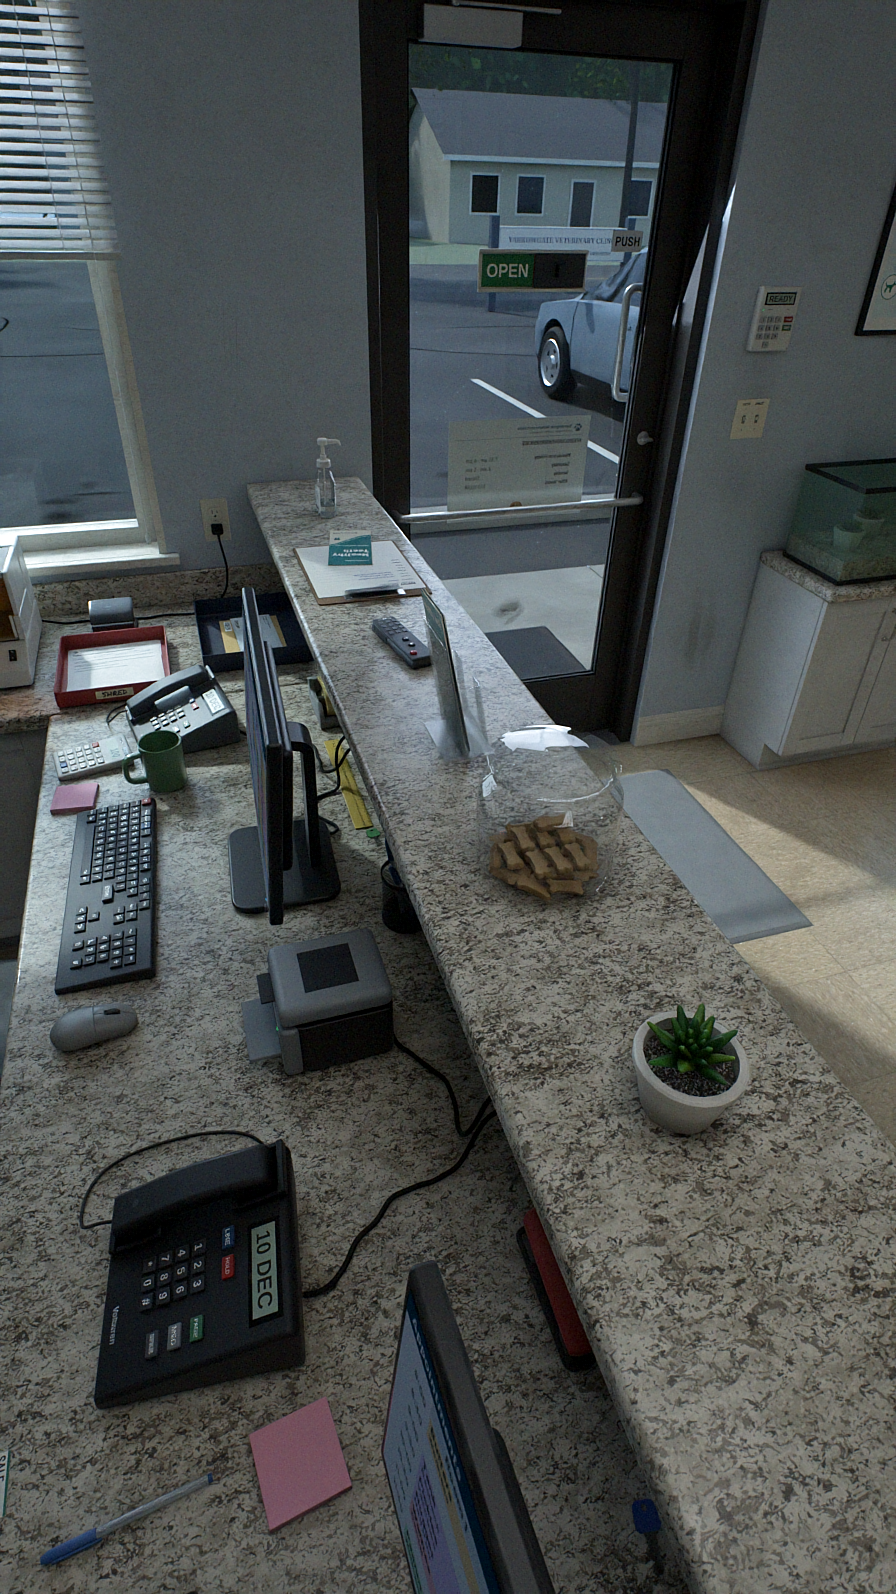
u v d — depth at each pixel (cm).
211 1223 89.4
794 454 270.5
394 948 130.1
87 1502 74.8
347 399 219.8
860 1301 60.6
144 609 230.9
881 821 285.8
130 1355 81.4
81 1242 93.0
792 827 281.9
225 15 171.2
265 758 103.4
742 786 300.8
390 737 121.3
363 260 203.1
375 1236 94.3
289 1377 83.0
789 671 284.4
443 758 117.1
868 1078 201.8
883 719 303.0
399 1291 89.7
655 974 85.6
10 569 190.0
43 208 177.1
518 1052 77.4
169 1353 80.5
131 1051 113.6
